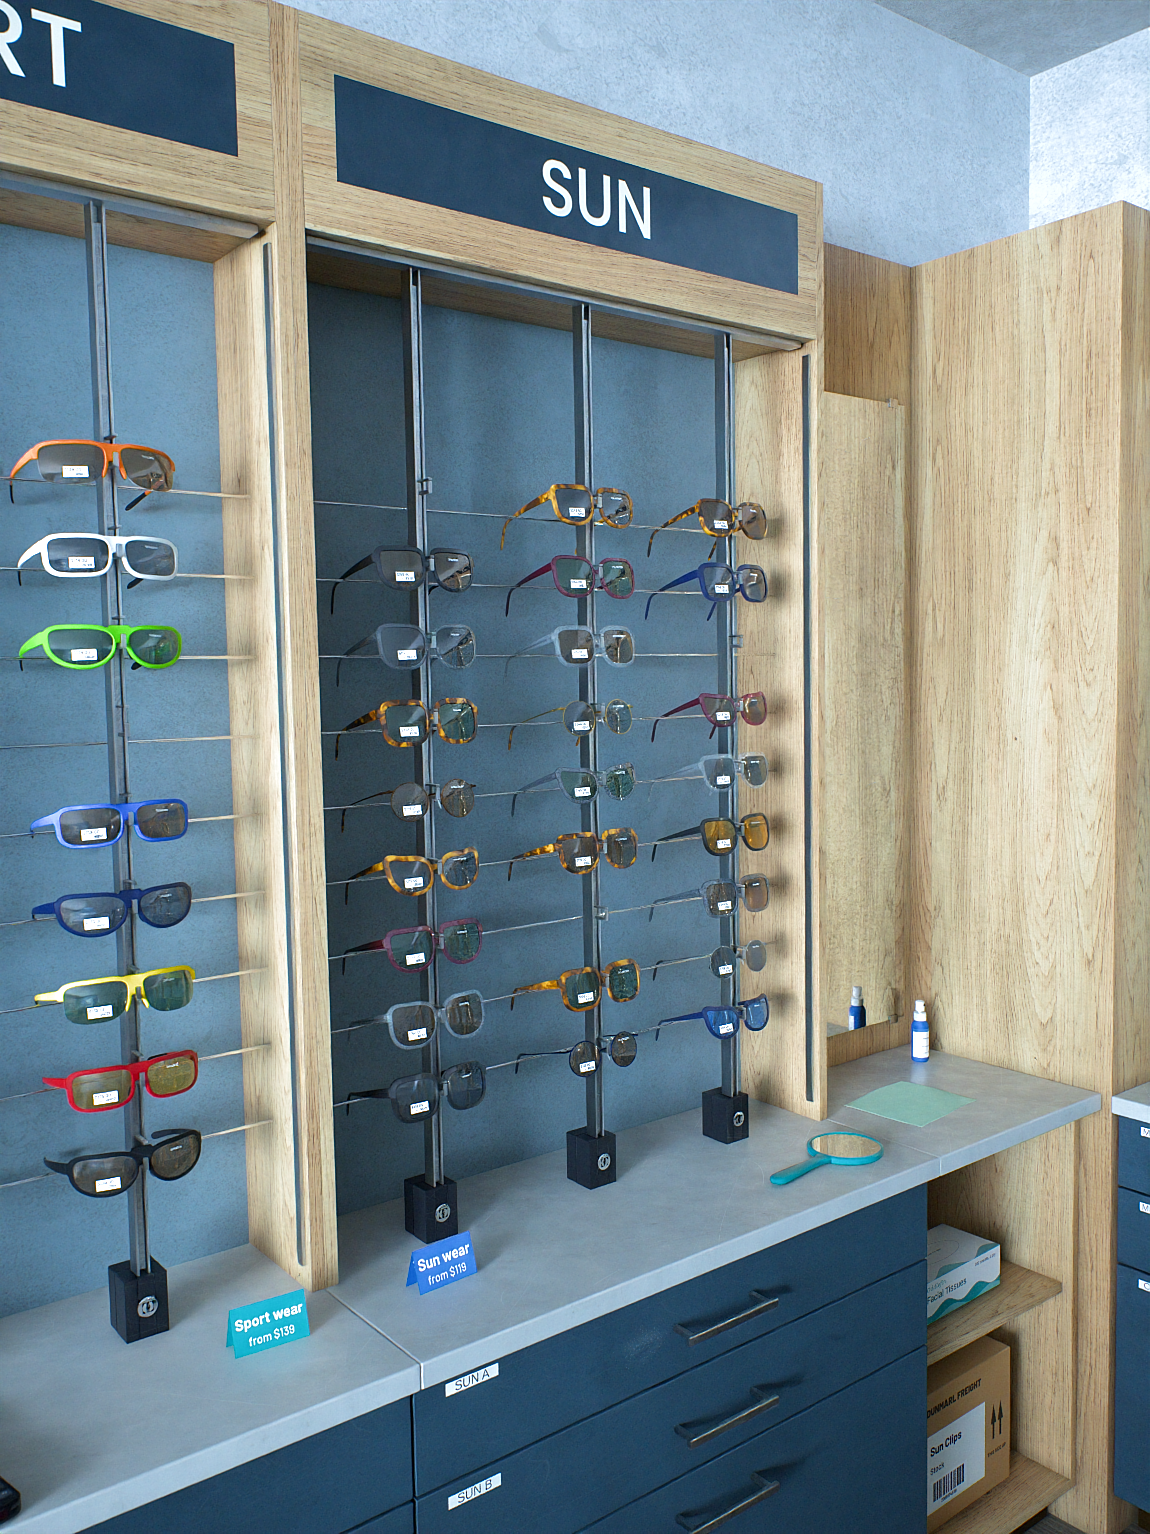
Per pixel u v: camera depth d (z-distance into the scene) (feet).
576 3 6.327
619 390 6.506
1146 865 7.282
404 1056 5.903
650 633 6.708
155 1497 3.909
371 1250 5.380
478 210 5.254
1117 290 6.865
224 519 5.236
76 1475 3.884
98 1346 4.639
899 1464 6.319
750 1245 5.487
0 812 4.775
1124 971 7.186
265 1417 4.172
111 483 4.507
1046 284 7.186
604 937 6.609
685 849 6.933
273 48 4.684
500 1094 6.248
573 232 5.556
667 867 6.858
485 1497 4.765
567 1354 4.978
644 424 6.618
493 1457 4.780
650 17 6.620
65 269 4.829
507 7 6.080
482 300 5.752
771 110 7.188
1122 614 7.001
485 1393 4.743
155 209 4.512
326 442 5.521
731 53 6.981
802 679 6.741
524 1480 4.875
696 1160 6.312
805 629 6.683
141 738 5.087
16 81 4.152
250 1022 5.326
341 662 5.613
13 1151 4.859
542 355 6.201
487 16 6.014
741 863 7.175
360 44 4.897
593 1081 5.992
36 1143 4.910
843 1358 6.014
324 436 5.514
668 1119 6.901
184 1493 4.038
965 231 8.321
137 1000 4.634
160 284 5.052
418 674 5.313
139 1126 4.673
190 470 5.160
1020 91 8.620
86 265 4.475
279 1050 5.116
